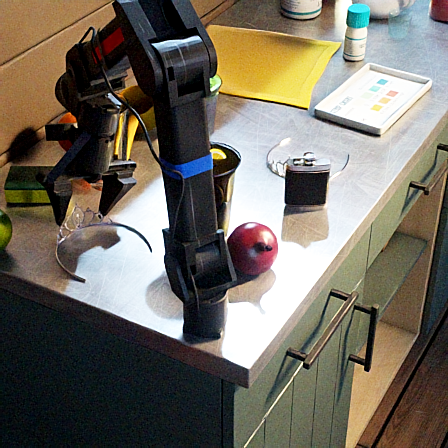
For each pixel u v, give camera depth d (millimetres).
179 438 1333
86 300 1284
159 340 1237
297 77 1838
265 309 1270
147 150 1616
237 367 1184
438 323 2590
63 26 1612
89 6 1662
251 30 2020
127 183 1398
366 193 1507
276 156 1601
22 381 1470
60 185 1319
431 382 2401
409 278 2310
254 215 1455
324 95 1785
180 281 1170
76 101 1324
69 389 1413
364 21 1855
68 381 1403
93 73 1231
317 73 1851
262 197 1496
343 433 1871
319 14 2104
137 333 1253
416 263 2274
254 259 1298
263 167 1571
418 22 2065
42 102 1621
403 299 2355
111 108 1305
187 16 1073
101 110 1299
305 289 1306
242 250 1295
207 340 1219
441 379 2410
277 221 1441
